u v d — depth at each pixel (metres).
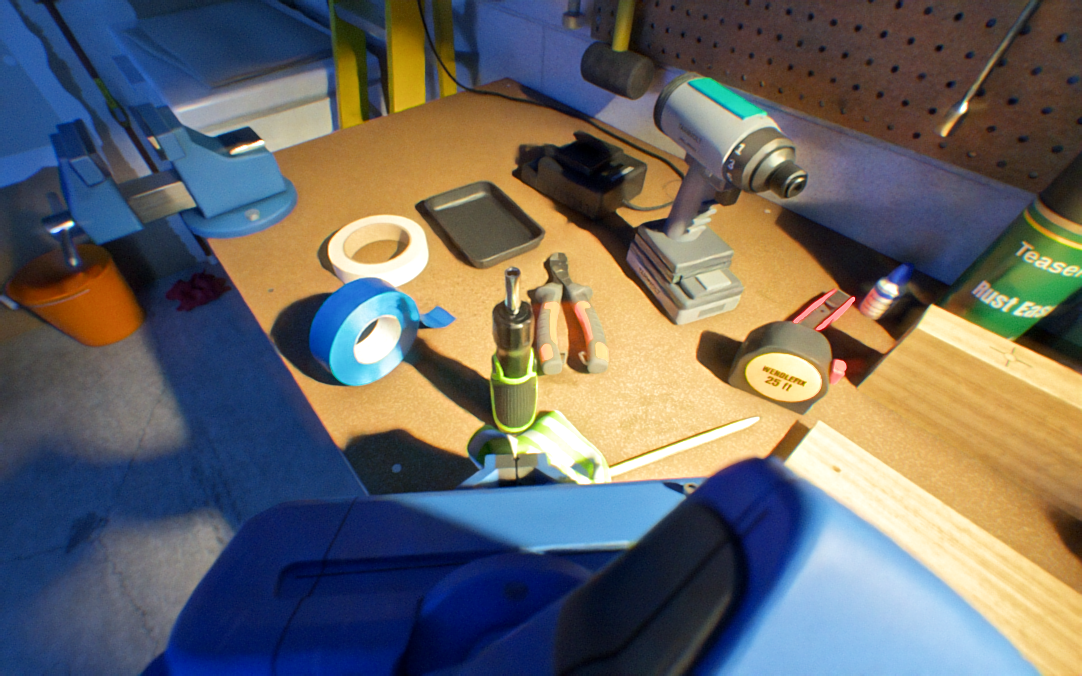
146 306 1.773
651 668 0.053
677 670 0.050
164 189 0.556
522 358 0.335
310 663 0.111
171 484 1.308
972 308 0.410
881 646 0.050
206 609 0.127
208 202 0.579
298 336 0.488
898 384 0.413
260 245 0.590
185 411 1.466
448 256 0.576
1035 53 0.397
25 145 1.409
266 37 1.215
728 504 0.063
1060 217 0.343
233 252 0.580
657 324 0.500
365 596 0.128
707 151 0.398
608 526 0.152
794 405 0.421
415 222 0.622
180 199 0.573
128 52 1.198
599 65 0.672
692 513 0.065
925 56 0.450
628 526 0.152
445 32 0.928
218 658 0.113
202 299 1.755
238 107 1.049
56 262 1.604
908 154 0.517
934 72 0.451
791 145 0.364
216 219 0.596
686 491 0.166
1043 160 0.423
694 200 0.452
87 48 1.377
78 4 1.316
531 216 0.632
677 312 0.486
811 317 0.495
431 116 0.835
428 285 0.541
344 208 0.644
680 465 0.393
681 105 0.420
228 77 1.054
